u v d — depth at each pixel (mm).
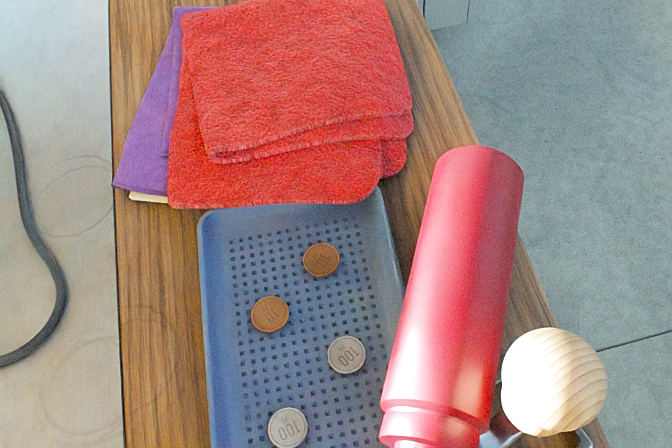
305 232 399
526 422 261
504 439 290
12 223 424
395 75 442
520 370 237
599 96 1604
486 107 1610
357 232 394
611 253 1374
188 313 380
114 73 491
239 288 382
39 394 360
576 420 230
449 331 289
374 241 390
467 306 295
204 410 349
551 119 1576
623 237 1392
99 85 485
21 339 379
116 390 358
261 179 399
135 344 372
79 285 395
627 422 1189
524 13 1779
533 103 1607
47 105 479
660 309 1300
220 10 456
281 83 424
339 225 400
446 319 292
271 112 412
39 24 530
